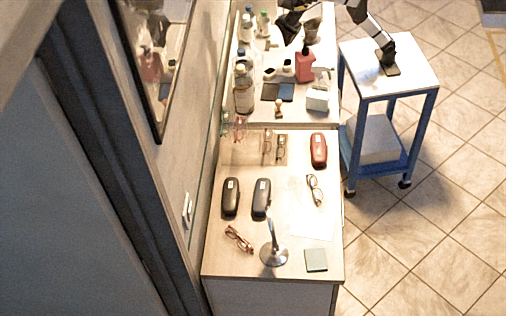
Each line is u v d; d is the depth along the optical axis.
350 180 2.724
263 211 1.761
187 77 1.522
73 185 1.129
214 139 2.022
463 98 3.313
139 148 1.072
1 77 0.565
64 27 0.830
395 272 2.569
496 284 2.489
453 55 3.589
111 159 1.093
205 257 1.700
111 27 0.906
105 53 0.868
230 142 2.022
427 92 2.267
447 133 3.132
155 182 1.179
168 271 1.552
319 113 2.116
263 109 2.155
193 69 1.605
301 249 1.692
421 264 2.587
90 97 0.953
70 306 1.770
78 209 1.213
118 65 0.927
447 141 3.091
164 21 1.225
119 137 1.048
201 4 1.716
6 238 1.388
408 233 2.706
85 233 1.309
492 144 3.051
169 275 1.564
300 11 2.012
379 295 2.498
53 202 1.200
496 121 3.165
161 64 1.204
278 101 2.074
